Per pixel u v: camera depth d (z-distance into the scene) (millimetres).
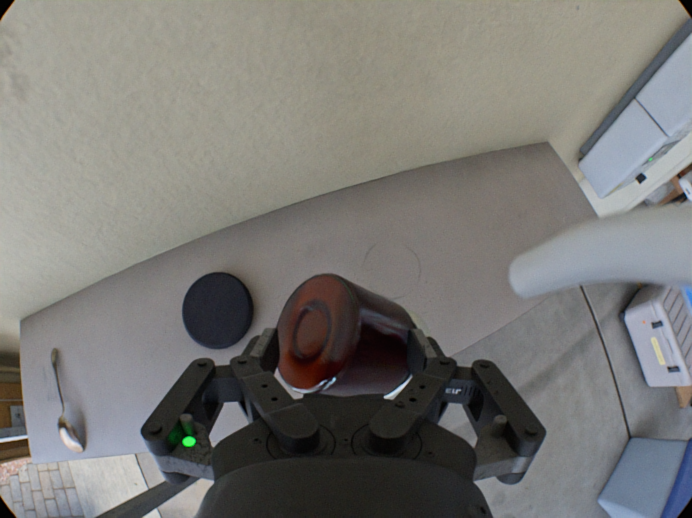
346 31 207
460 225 428
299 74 237
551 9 204
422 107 336
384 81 279
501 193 457
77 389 293
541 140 520
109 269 358
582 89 374
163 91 188
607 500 823
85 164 198
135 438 282
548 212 451
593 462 996
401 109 328
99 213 261
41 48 92
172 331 348
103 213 265
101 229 284
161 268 381
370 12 193
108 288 362
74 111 148
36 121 129
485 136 443
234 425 309
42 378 287
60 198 207
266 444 76
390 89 292
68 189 206
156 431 69
